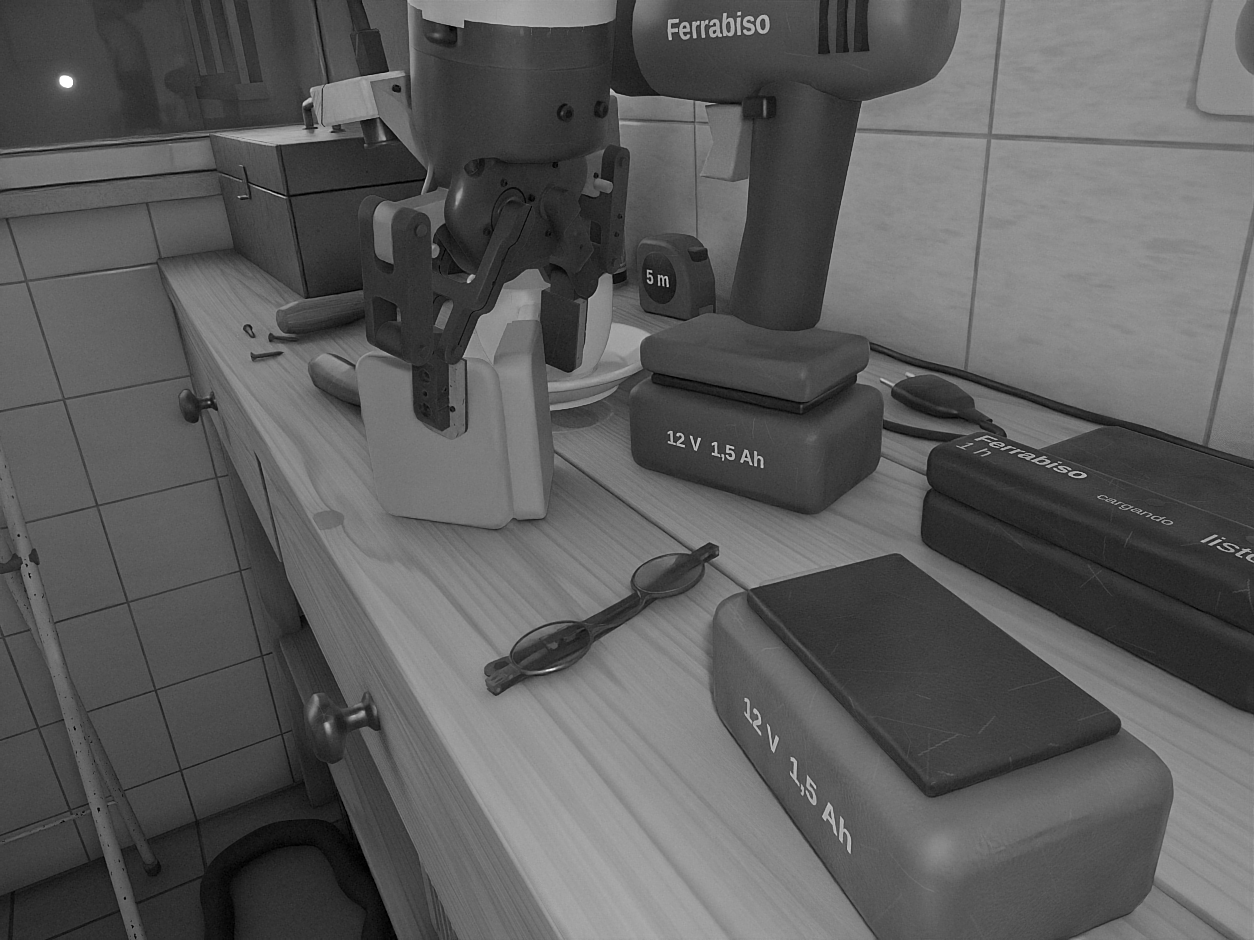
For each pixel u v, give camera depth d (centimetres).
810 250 38.7
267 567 128.0
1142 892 21.0
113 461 121.1
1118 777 19.8
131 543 125.6
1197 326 44.9
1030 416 50.5
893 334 62.8
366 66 38.8
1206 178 42.9
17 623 121.8
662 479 45.7
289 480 48.5
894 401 53.8
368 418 41.6
